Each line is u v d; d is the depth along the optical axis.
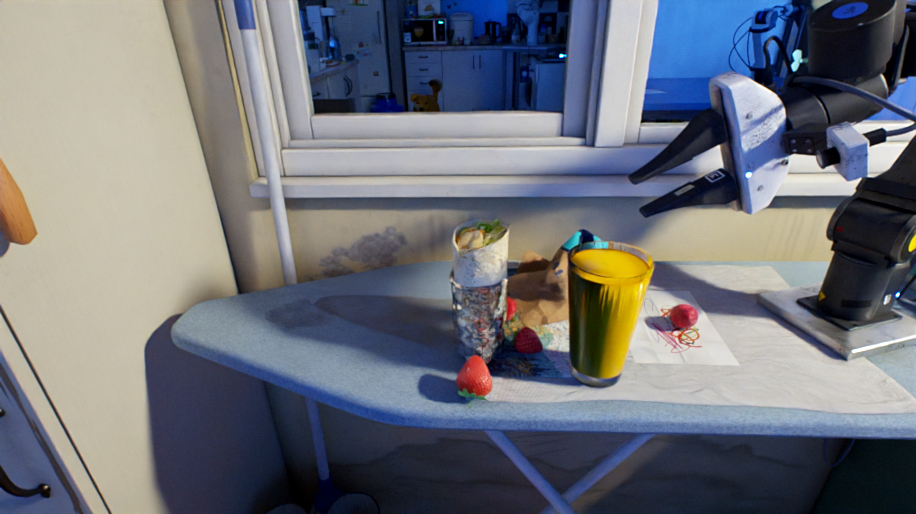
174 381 0.794
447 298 0.755
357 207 0.911
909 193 0.588
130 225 0.693
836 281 0.642
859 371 0.586
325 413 1.158
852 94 0.432
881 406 0.534
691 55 3.327
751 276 0.794
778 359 0.609
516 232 0.919
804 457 1.149
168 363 0.778
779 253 0.913
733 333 0.659
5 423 0.561
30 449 0.579
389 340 0.662
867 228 0.600
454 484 1.251
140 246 0.714
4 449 0.582
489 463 1.209
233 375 0.981
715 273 0.805
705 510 1.251
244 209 0.924
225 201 0.918
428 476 1.242
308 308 0.739
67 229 0.588
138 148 0.709
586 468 1.201
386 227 0.927
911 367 0.591
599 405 0.546
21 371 0.532
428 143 0.883
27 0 0.536
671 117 2.577
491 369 0.600
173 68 0.789
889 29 0.395
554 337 0.655
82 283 0.611
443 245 0.939
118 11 0.669
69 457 0.594
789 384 0.569
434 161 0.884
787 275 0.796
